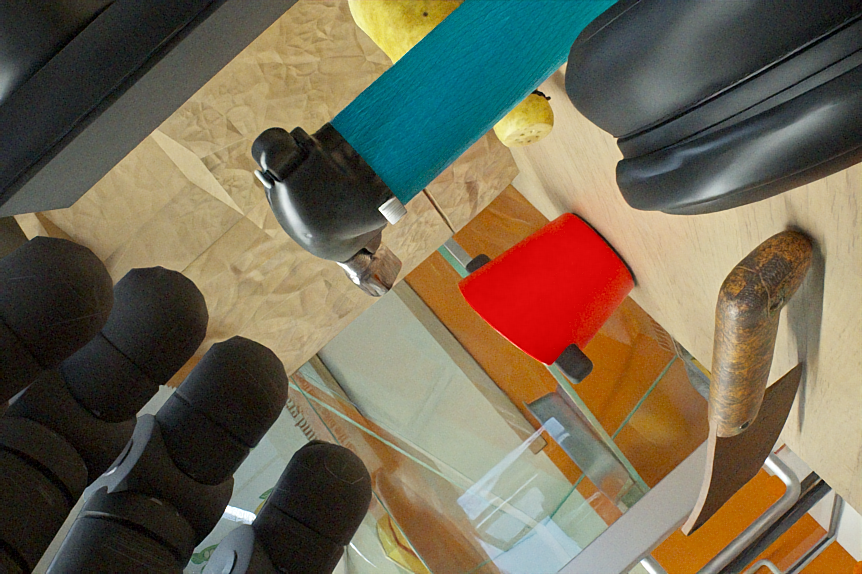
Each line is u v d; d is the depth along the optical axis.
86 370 0.187
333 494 0.222
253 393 0.218
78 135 0.300
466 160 0.747
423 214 0.770
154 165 0.663
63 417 0.185
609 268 0.726
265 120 0.634
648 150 0.157
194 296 0.199
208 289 0.648
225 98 0.649
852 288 0.367
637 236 0.628
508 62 0.291
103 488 0.208
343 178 0.286
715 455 0.525
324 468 0.224
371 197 0.293
